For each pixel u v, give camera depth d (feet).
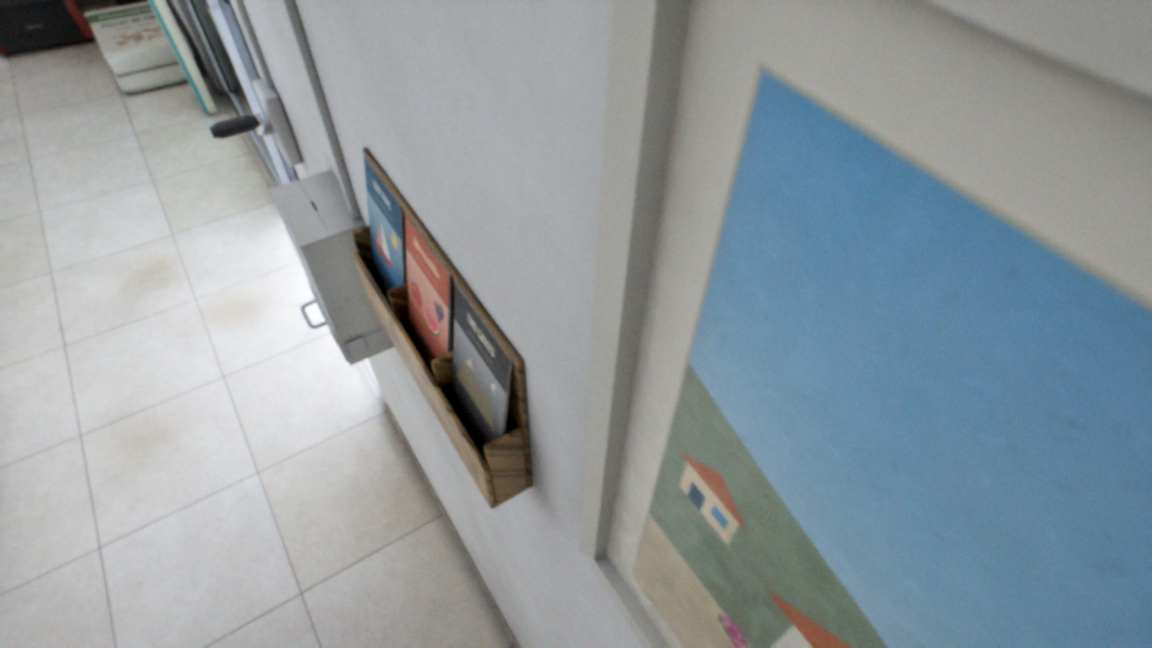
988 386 0.489
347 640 5.658
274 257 8.777
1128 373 0.401
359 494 6.562
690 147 0.678
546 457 1.855
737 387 0.795
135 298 8.200
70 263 8.566
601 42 0.768
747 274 0.685
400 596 5.919
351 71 1.946
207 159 10.174
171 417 7.075
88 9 13.346
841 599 0.791
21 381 7.320
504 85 1.052
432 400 2.236
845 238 0.550
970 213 0.445
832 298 0.592
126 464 6.689
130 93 11.293
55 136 10.417
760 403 0.766
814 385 0.666
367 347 3.515
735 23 0.555
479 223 1.477
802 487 0.763
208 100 10.822
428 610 5.847
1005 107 0.398
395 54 1.493
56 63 11.894
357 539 6.255
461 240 1.669
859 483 0.669
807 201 0.569
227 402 7.228
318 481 6.639
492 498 2.060
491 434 1.947
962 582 0.600
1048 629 0.538
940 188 0.456
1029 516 0.507
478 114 1.203
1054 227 0.402
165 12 9.843
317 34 2.148
